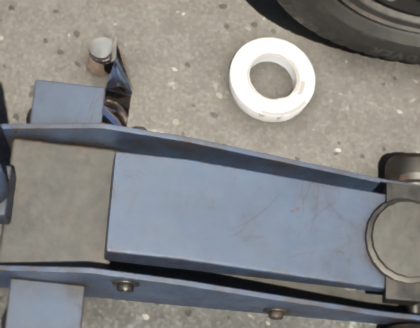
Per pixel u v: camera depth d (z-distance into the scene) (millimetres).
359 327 1557
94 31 1639
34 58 1607
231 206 1420
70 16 1640
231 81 1625
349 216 1477
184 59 1650
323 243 1450
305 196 1463
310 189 1469
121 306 1506
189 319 1517
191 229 1390
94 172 1454
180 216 1392
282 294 1552
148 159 1410
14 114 1572
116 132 1415
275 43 1660
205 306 1482
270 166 1505
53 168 1446
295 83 1651
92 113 1483
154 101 1618
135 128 1417
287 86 1666
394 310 1574
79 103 1484
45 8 1637
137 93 1618
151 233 1377
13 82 1588
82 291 1398
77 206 1434
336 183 1557
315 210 1462
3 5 1627
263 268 1408
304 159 1630
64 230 1420
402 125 1679
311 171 1515
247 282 1549
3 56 1599
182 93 1631
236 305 1464
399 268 1454
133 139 1436
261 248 1416
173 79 1636
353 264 1456
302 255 1434
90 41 1632
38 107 1472
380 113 1679
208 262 1385
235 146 1617
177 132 1608
